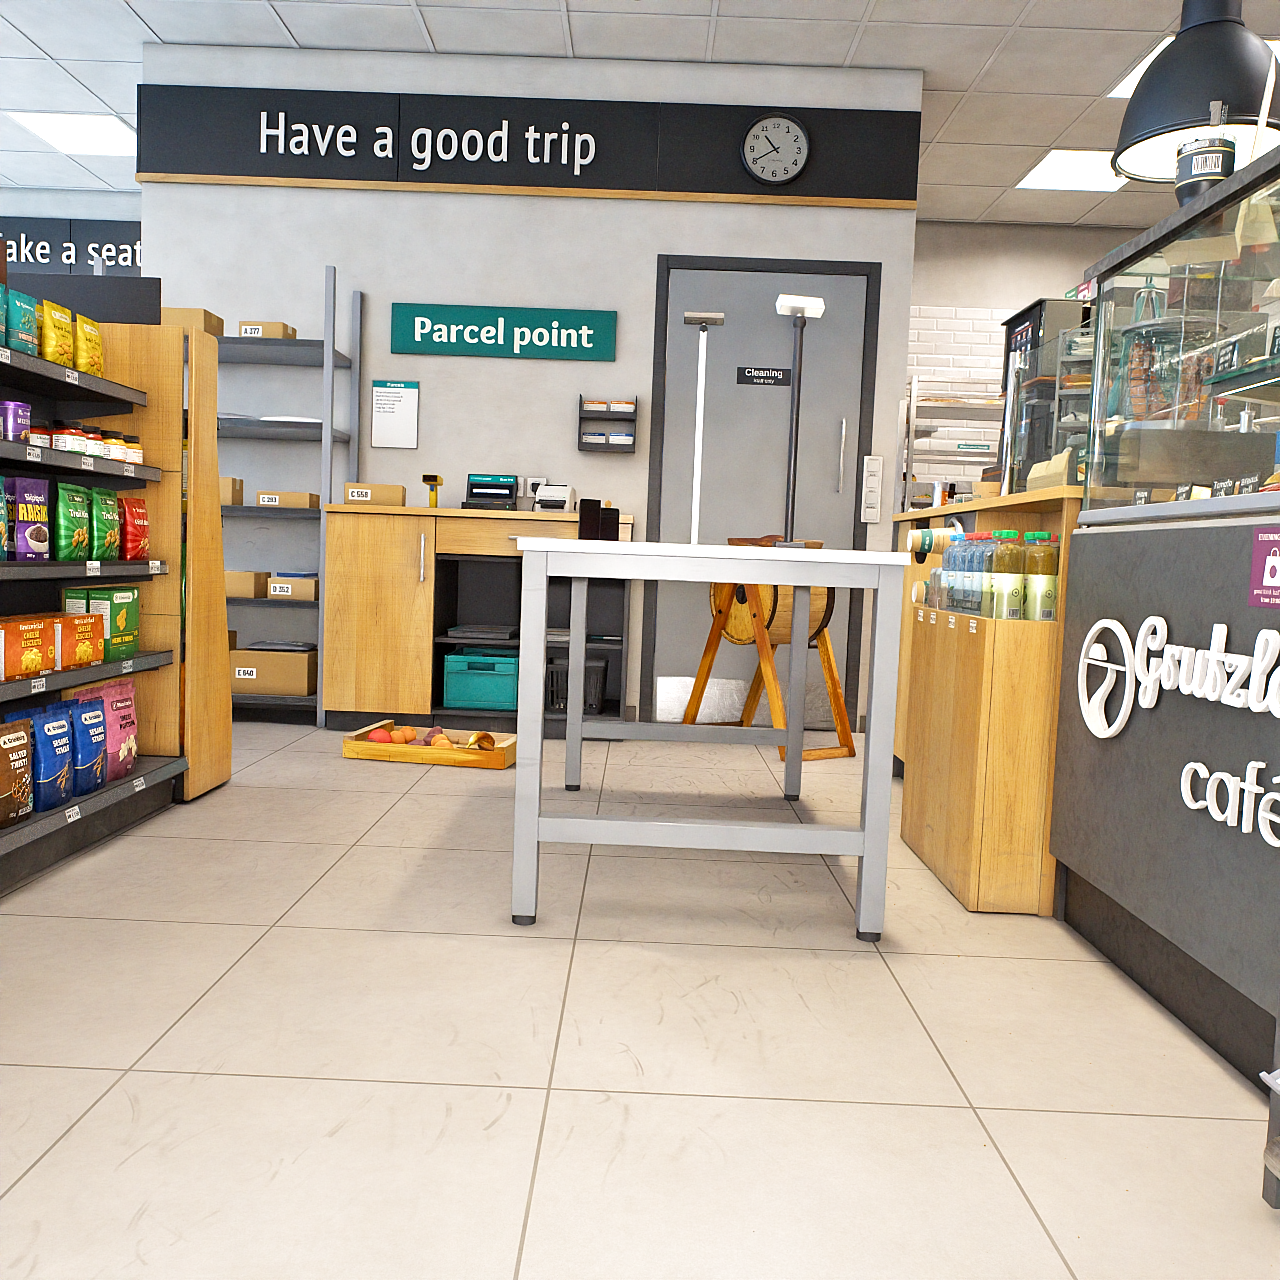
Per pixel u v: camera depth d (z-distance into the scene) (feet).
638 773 12.390
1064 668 7.524
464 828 9.635
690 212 15.561
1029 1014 6.068
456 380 15.770
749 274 15.611
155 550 9.914
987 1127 4.818
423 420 15.817
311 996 5.928
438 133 15.471
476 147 15.478
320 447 15.863
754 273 15.609
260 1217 3.971
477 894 7.800
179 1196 4.078
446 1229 3.944
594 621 15.958
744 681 16.022
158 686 10.002
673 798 11.171
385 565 14.094
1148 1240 4.044
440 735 12.991
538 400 15.775
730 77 15.422
